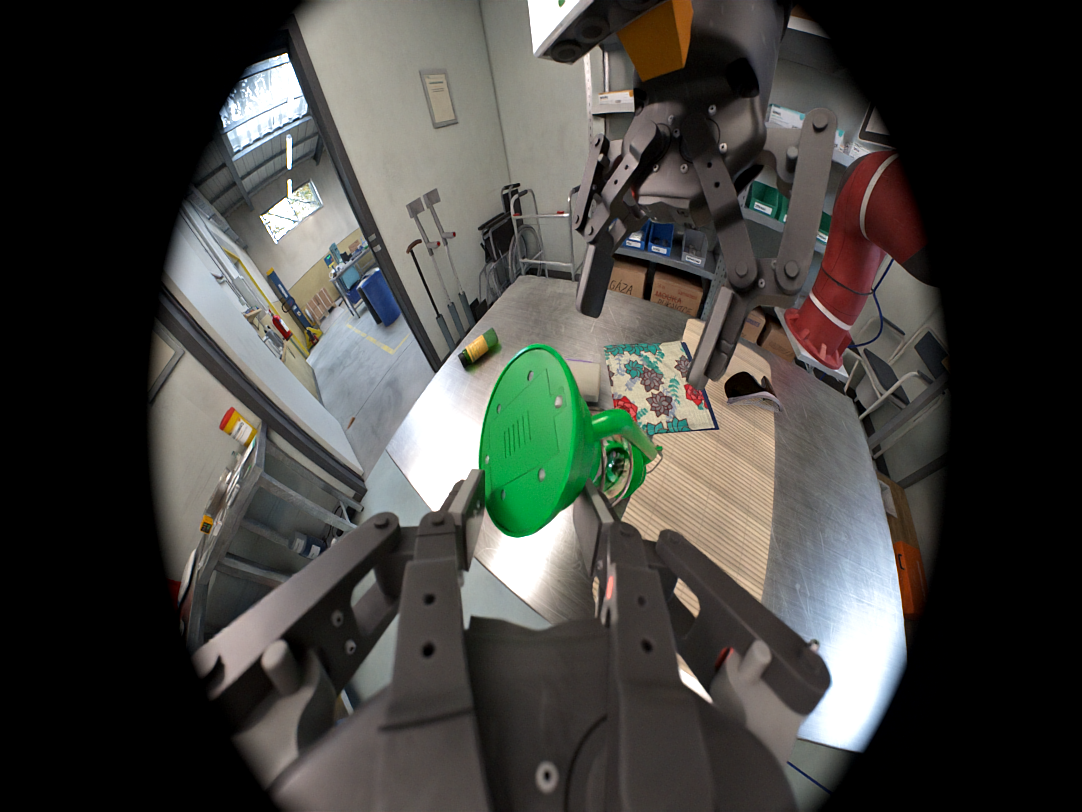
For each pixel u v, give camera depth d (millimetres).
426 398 435
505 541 271
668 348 393
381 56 462
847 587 120
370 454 1447
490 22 734
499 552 265
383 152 747
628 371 379
